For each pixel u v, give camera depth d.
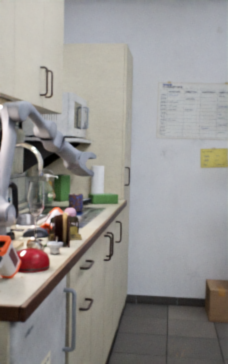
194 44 3.800
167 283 3.929
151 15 3.827
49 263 1.343
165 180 3.885
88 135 3.314
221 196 3.839
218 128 3.809
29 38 1.975
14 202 1.846
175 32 3.812
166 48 3.827
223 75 3.786
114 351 3.000
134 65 3.865
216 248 3.866
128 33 3.856
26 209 2.669
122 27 3.860
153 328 3.407
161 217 3.906
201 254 3.883
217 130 3.811
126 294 3.770
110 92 3.280
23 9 1.887
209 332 3.356
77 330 1.749
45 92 2.246
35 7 2.046
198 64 3.804
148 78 3.857
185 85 3.824
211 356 2.960
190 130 3.837
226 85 3.786
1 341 1.038
